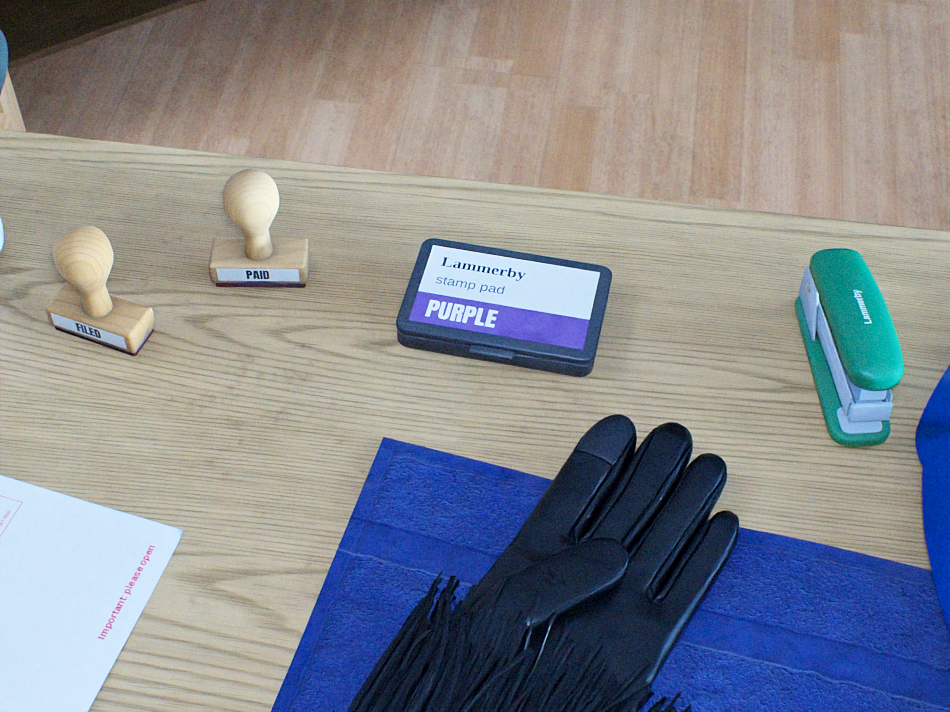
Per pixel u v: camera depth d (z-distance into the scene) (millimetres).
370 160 1907
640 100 1989
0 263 773
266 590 649
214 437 702
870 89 2008
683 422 711
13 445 698
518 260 756
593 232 793
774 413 715
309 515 674
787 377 729
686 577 636
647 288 767
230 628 637
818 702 612
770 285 769
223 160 826
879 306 691
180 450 697
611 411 715
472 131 1945
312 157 1910
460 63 2035
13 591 646
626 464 679
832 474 692
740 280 771
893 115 1974
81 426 706
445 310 734
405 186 814
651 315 755
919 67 2039
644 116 1968
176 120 1953
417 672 590
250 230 730
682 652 627
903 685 618
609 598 623
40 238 785
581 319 731
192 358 733
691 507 658
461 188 813
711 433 707
